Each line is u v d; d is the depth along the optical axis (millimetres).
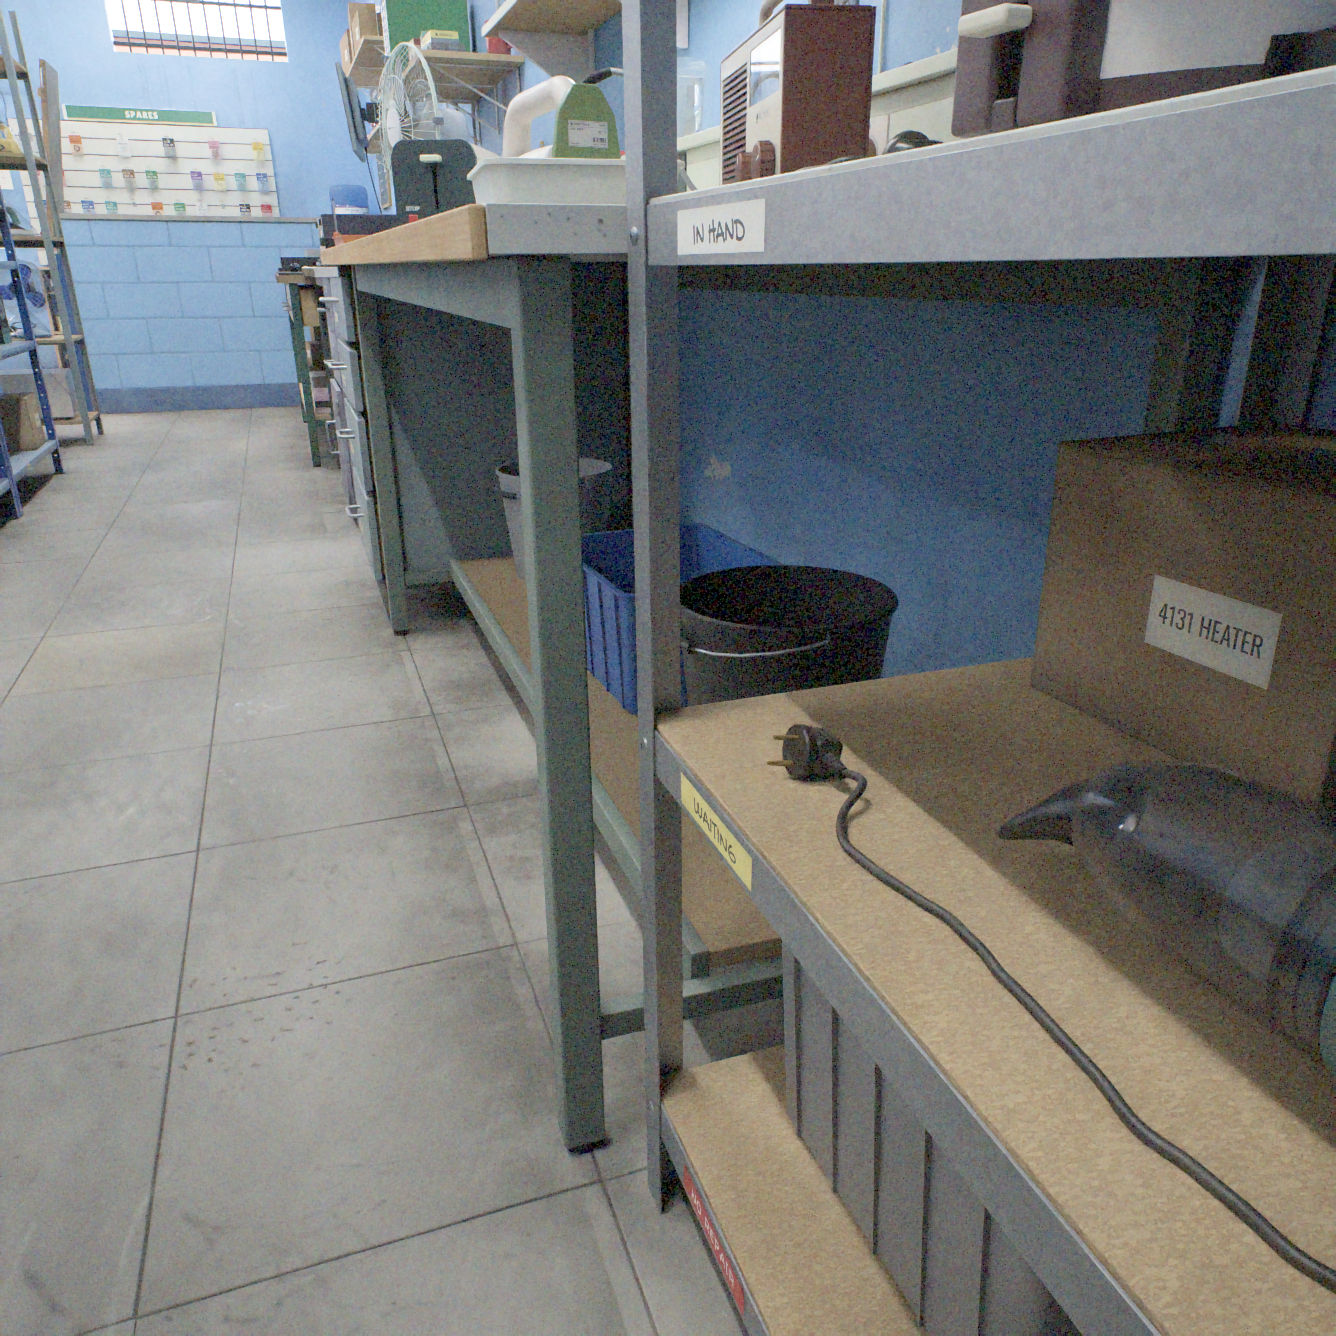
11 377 5166
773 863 630
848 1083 789
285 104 7665
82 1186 1032
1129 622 775
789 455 1901
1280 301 920
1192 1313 362
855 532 1707
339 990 1300
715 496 2265
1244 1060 473
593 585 1700
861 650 1195
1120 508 768
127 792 1798
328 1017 1254
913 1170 714
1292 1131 436
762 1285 776
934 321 1432
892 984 523
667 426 776
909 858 633
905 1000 512
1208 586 708
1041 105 526
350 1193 1017
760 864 643
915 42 1399
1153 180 297
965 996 514
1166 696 754
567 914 955
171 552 3316
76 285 6235
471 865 1566
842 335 1669
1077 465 801
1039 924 569
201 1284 931
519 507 2261
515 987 1300
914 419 1506
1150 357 1087
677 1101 943
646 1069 968
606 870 1548
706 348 2209
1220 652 705
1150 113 299
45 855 1609
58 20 7111
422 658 2400
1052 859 631
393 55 2880
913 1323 748
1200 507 704
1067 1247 398
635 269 716
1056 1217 402
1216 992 517
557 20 2528
